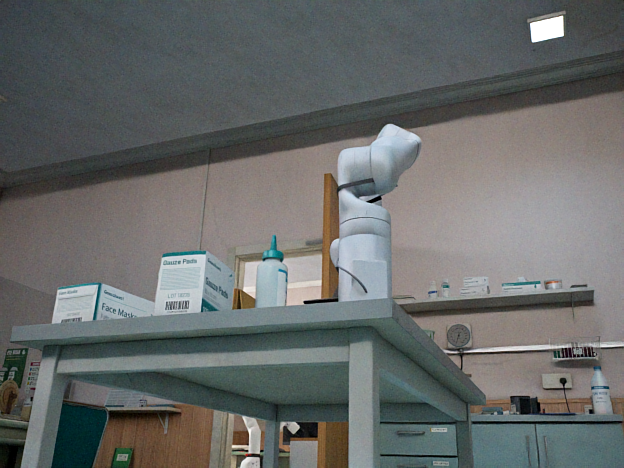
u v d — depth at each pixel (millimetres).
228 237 4879
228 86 4100
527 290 3677
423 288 4115
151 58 3849
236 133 5153
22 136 4808
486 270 3996
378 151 1086
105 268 5258
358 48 3696
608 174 3915
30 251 5683
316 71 3918
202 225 5013
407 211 4362
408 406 1746
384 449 3341
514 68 3825
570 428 3036
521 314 3815
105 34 3651
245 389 1585
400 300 3925
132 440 4546
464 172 4300
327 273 3192
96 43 3731
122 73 4004
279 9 3409
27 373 5175
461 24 3474
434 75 3917
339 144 4788
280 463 6656
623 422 3397
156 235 5171
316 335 915
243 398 1715
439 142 4459
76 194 5718
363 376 860
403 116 4655
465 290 3834
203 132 4663
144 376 1318
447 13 3396
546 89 4286
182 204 5182
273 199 4842
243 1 3360
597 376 3104
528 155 4165
